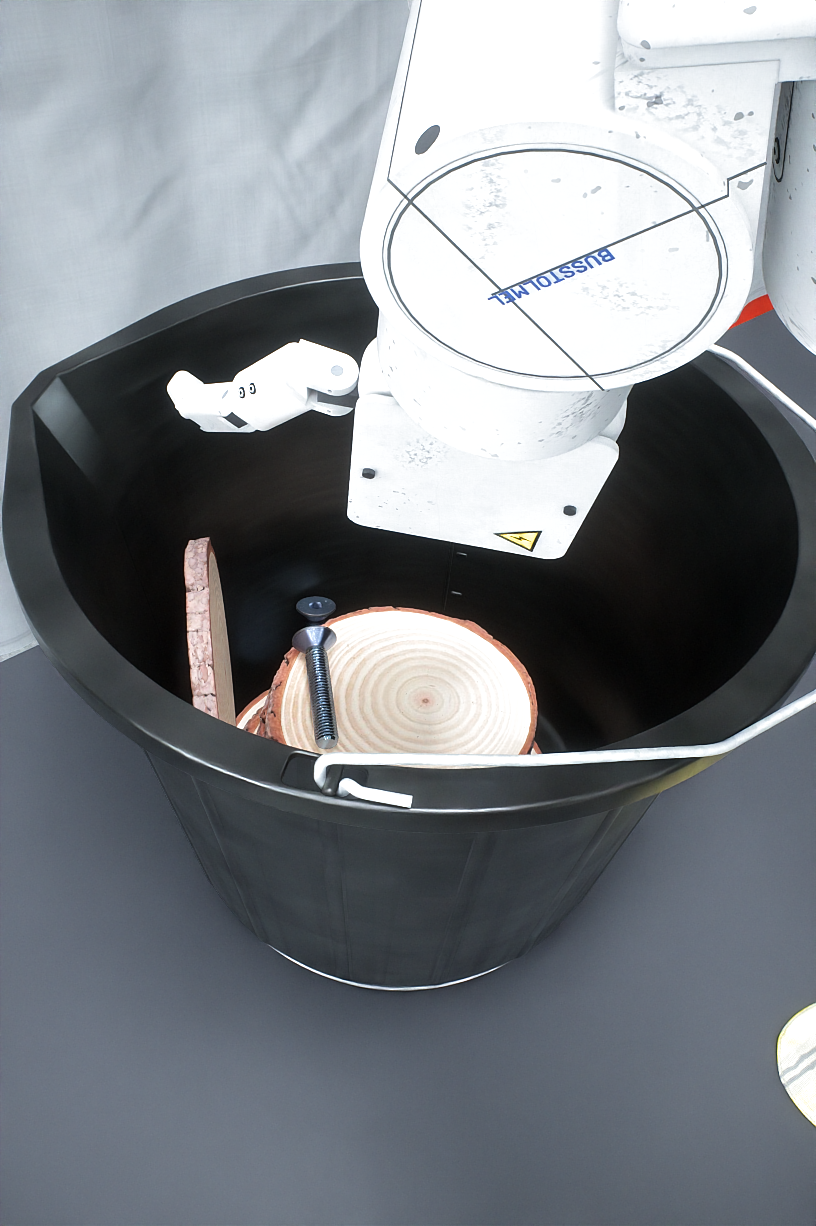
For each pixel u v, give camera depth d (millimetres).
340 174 624
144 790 621
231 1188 478
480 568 634
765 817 632
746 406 465
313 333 535
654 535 535
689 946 571
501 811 314
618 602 572
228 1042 523
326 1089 510
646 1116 509
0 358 571
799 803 640
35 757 633
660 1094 517
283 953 523
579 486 321
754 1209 484
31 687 669
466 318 219
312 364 311
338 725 530
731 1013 547
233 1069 514
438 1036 530
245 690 639
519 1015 540
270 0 531
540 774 323
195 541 493
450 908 427
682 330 212
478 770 323
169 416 503
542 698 654
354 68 589
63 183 528
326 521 610
